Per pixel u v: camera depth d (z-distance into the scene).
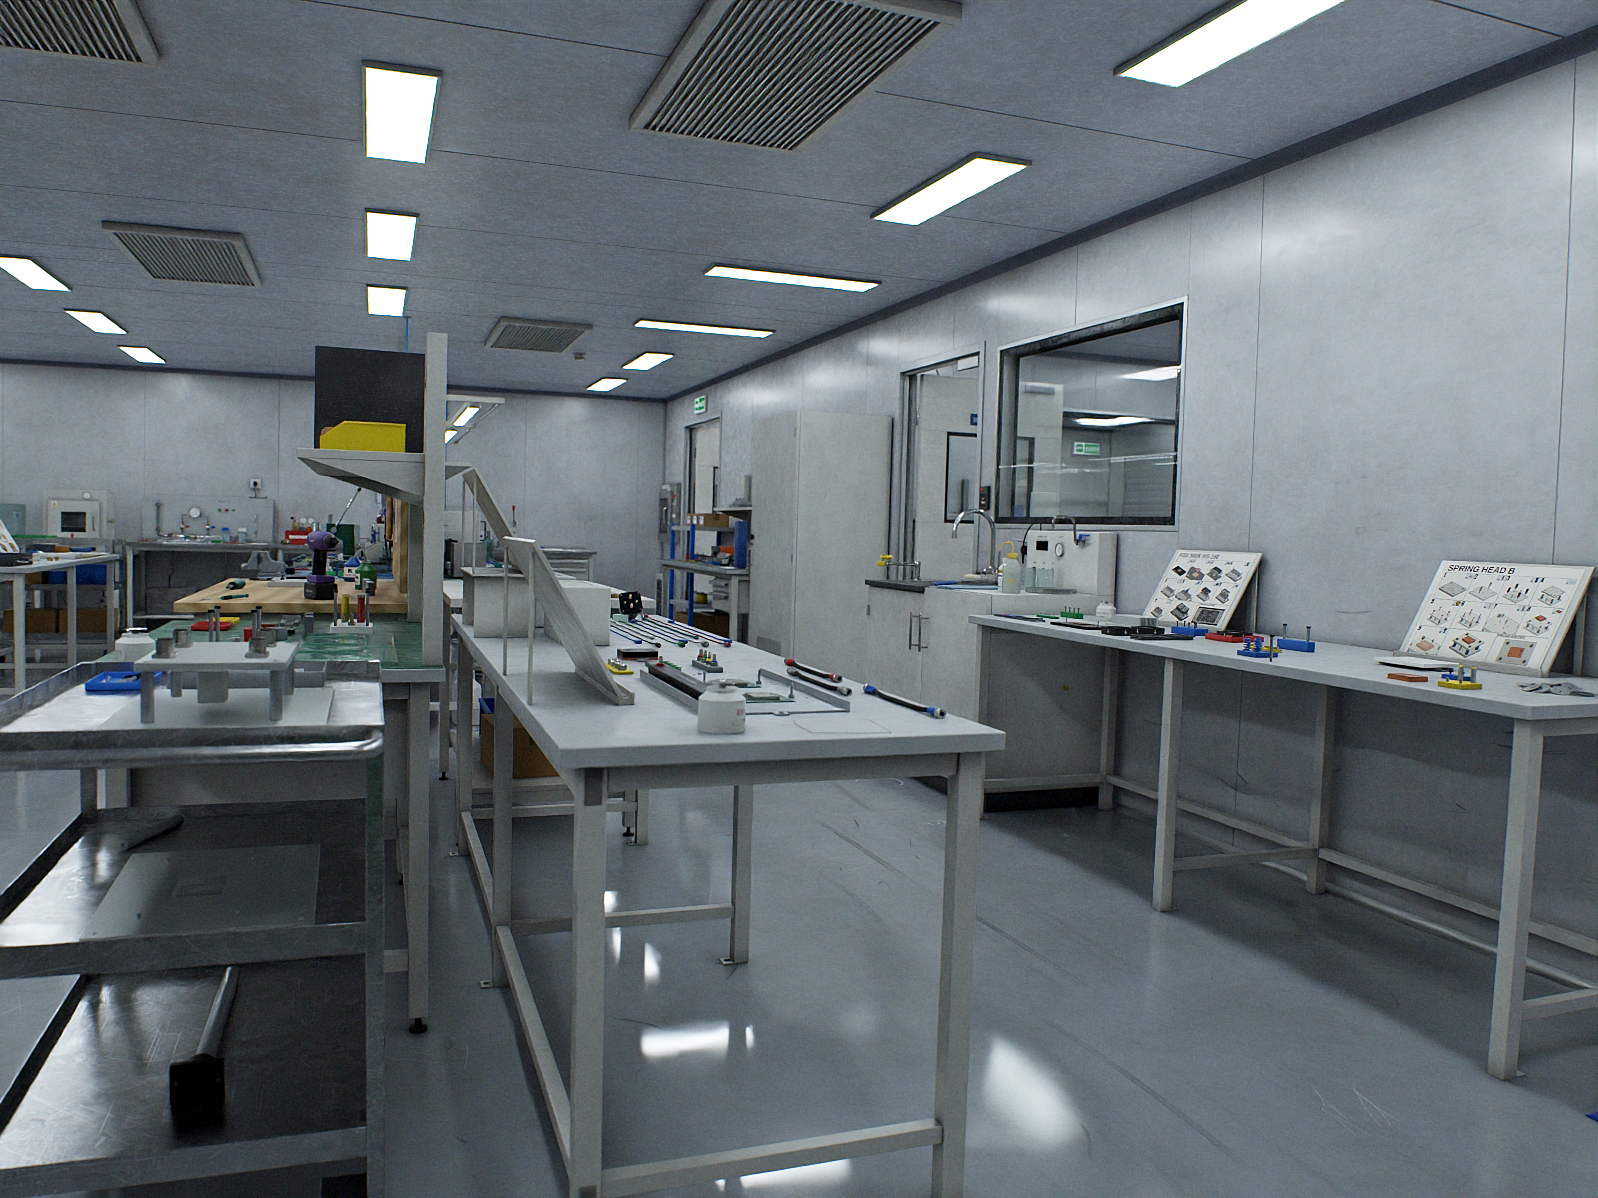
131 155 4.304
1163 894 3.486
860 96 3.467
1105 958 3.085
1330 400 3.756
